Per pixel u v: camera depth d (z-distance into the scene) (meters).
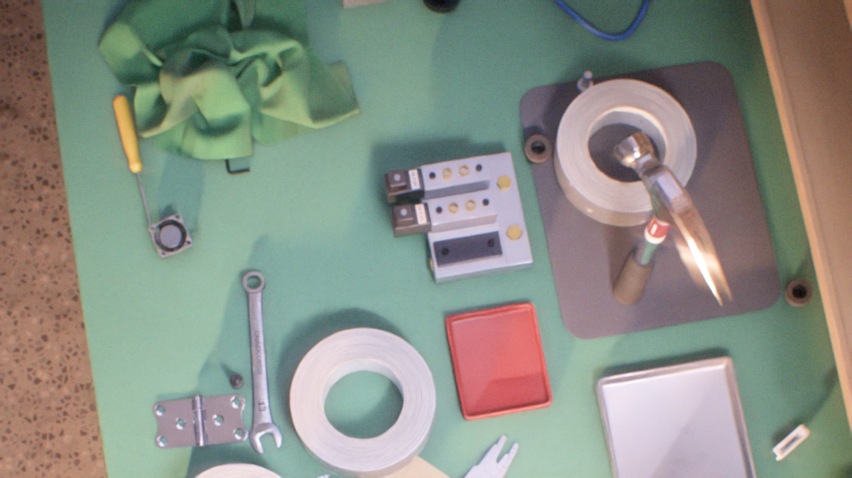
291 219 1.845
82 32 1.876
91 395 2.654
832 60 1.493
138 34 1.854
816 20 1.499
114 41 1.863
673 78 1.864
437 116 1.861
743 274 1.833
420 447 1.783
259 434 1.808
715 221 1.842
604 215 1.816
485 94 1.864
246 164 1.854
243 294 1.834
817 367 1.822
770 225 1.844
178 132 1.855
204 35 1.849
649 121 1.823
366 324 1.829
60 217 2.694
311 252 1.840
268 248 1.841
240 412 1.815
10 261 2.684
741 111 1.861
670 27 1.875
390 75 1.867
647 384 1.817
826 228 1.472
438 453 1.811
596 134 1.855
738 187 1.847
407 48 1.872
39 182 2.702
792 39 1.496
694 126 1.856
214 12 1.872
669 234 1.840
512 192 1.824
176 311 1.832
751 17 1.877
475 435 1.813
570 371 1.822
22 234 2.690
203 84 1.828
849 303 1.463
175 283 1.836
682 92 1.862
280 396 1.819
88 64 1.871
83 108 1.864
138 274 1.838
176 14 1.875
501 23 1.876
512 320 1.827
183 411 1.815
